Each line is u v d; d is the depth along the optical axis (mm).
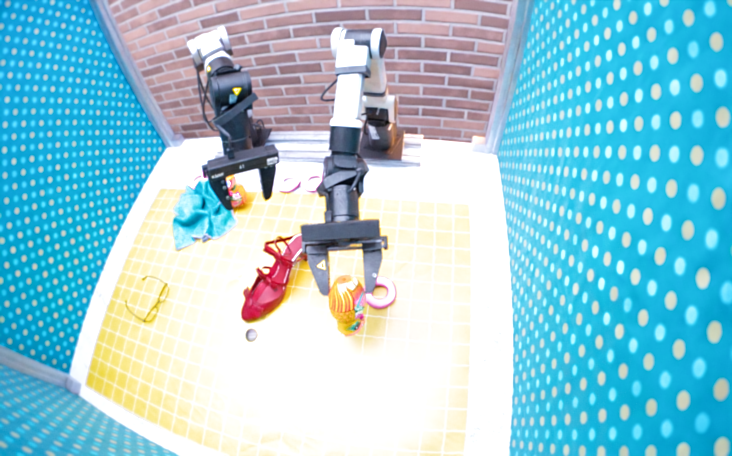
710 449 104
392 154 907
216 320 703
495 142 902
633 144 271
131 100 828
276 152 520
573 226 424
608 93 313
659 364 199
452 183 888
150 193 946
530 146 631
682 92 180
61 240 613
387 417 582
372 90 728
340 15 1104
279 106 1534
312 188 879
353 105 547
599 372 299
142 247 826
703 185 167
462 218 824
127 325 691
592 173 369
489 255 765
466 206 844
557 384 401
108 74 694
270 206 876
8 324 399
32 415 253
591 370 318
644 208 254
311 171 911
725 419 102
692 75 161
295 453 543
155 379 617
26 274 480
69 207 638
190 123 1650
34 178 496
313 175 910
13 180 424
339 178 564
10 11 251
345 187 562
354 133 556
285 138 989
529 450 432
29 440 180
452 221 821
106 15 573
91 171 711
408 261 767
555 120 493
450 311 696
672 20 167
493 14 1018
